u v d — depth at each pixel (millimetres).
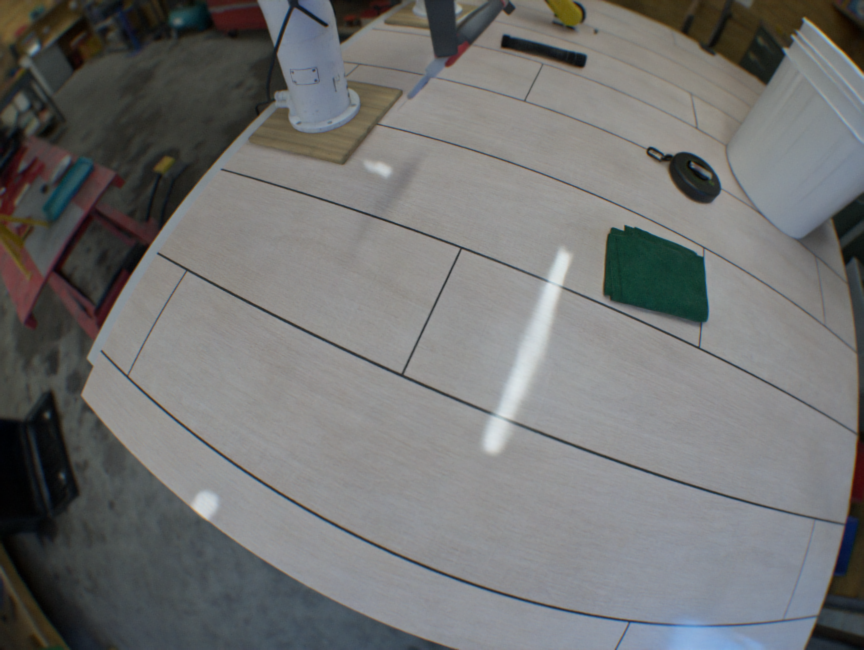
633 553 294
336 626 784
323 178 479
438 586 289
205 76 1851
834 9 486
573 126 533
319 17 347
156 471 319
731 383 364
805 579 232
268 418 352
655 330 393
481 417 356
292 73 412
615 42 696
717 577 268
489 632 267
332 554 299
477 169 485
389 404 361
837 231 574
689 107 596
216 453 334
